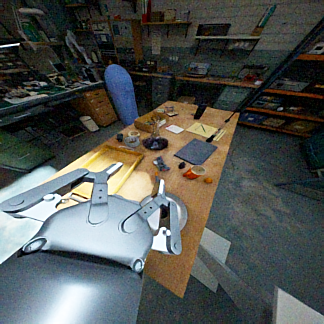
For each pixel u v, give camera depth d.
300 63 1.389
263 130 2.074
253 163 1.524
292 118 1.851
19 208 0.053
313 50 1.125
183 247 0.352
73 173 0.087
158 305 0.710
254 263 0.845
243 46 1.353
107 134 1.965
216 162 0.595
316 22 1.125
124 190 0.483
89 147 1.730
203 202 0.449
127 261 0.056
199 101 2.373
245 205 1.139
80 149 1.698
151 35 1.743
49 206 0.065
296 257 0.870
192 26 1.489
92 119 1.971
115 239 0.063
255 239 0.947
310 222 1.036
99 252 0.054
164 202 0.117
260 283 0.776
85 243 0.055
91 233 0.060
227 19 1.328
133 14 1.621
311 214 1.084
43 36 1.207
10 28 1.721
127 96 1.612
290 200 1.177
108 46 1.963
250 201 1.168
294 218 1.059
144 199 0.437
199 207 0.436
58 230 0.054
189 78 1.685
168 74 1.757
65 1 1.711
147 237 0.073
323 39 1.188
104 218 0.063
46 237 0.051
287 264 0.843
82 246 0.053
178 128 0.804
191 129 0.799
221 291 0.751
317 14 1.089
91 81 1.463
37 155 1.355
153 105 2.467
